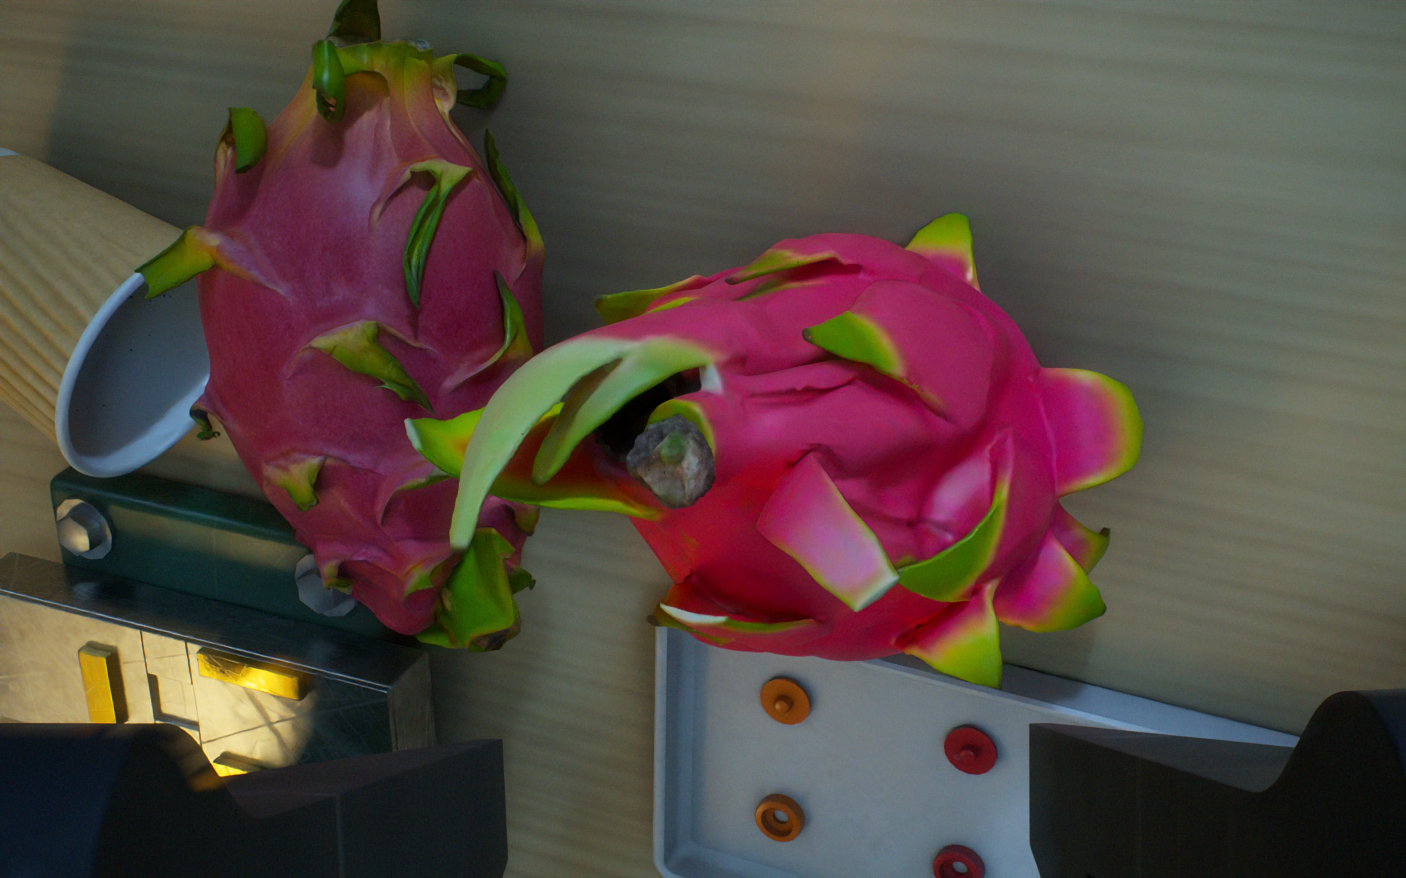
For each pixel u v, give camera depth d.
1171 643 0.437
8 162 0.481
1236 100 0.382
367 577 0.425
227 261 0.405
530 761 0.528
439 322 0.408
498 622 0.423
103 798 0.092
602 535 0.487
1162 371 0.412
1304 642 0.425
